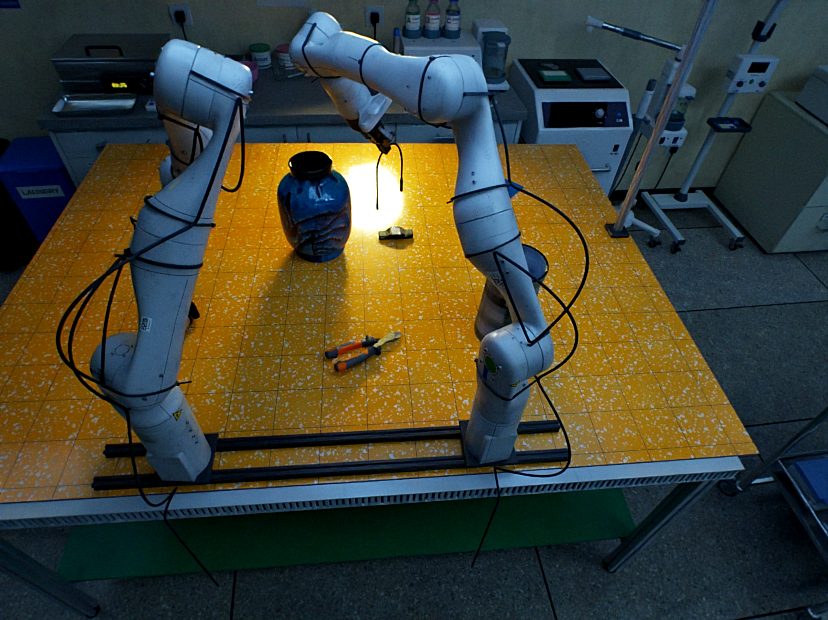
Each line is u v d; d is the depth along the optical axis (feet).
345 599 5.249
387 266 4.646
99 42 6.567
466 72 2.343
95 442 3.309
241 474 3.149
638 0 7.831
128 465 3.215
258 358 3.852
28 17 6.844
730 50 8.627
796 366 7.767
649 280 4.714
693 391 3.862
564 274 4.705
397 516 5.116
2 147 7.539
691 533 5.914
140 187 5.283
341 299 4.327
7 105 7.613
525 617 5.225
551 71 7.484
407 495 3.250
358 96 3.308
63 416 3.424
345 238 4.520
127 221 4.889
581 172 5.968
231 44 7.469
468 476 3.304
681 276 9.076
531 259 3.794
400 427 3.513
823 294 8.957
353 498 3.183
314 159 4.280
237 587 5.268
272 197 5.285
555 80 7.341
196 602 5.151
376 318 4.199
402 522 5.078
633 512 6.052
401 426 3.519
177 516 3.153
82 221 4.853
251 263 4.574
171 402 2.695
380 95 3.361
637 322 4.332
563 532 5.095
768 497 6.270
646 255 9.431
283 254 4.682
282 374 3.763
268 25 7.358
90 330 3.946
